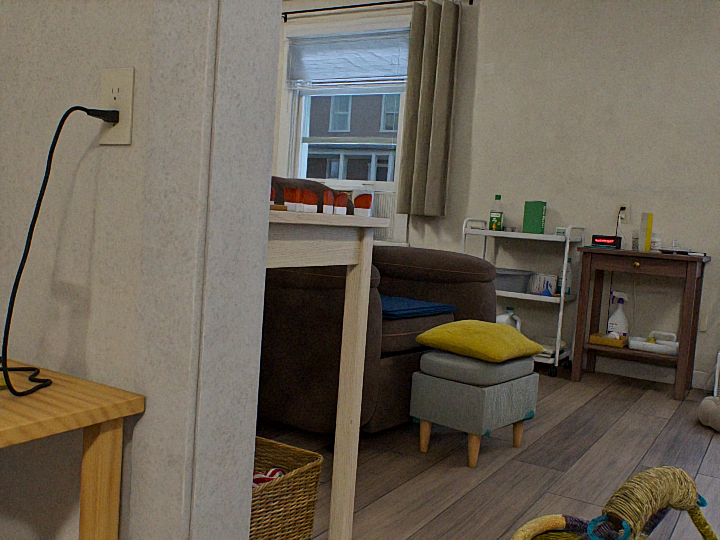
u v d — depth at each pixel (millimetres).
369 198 1614
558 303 4146
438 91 4326
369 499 1982
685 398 3514
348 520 1658
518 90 4235
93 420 964
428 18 4337
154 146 1023
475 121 4378
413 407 2400
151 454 1043
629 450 2603
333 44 4835
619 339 3815
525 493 2110
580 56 4045
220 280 1027
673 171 3812
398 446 2459
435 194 4407
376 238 4807
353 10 4803
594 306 3955
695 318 3695
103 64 1100
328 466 2217
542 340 4063
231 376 1068
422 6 4430
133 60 1066
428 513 1916
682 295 3805
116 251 1096
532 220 4033
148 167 1030
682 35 3772
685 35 3765
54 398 990
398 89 4689
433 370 2347
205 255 1002
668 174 3825
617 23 3938
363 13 4764
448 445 2510
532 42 4184
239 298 1066
